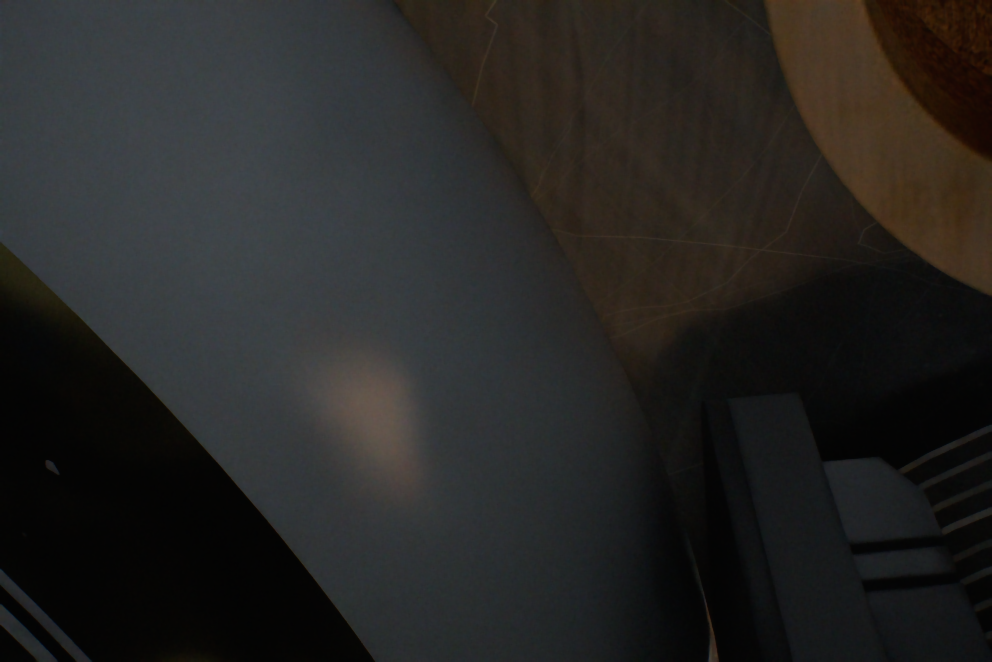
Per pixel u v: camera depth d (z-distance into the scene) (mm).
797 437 115
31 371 89
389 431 100
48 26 89
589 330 117
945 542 335
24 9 88
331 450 98
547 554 109
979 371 359
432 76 110
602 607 113
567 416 111
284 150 96
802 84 249
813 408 368
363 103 101
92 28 90
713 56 310
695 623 126
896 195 262
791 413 118
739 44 308
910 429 371
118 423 92
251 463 95
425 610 103
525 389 107
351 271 98
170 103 92
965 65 267
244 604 97
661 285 346
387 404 99
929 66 260
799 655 95
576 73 313
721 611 123
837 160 258
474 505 104
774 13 241
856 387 363
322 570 99
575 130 322
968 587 323
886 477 117
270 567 97
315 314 96
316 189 97
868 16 241
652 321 353
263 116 95
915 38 260
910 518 113
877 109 252
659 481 123
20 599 93
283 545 97
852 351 357
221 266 93
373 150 100
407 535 101
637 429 121
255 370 95
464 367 103
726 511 110
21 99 88
